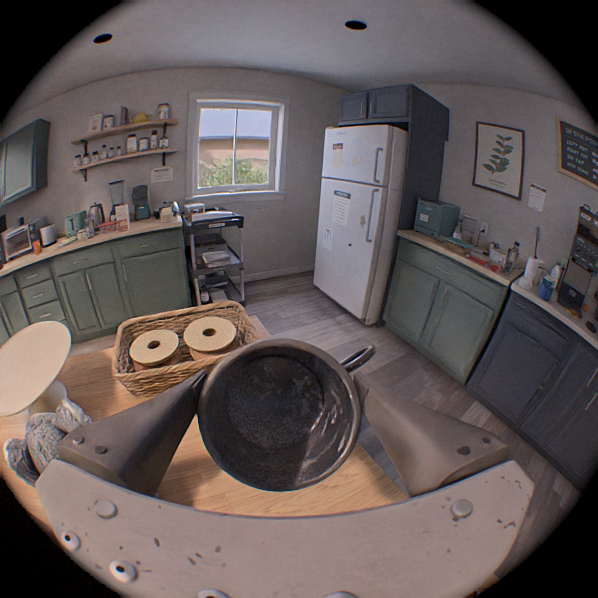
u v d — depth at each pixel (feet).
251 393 0.610
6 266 3.169
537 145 3.073
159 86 4.721
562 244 3.349
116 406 1.146
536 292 3.269
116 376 1.083
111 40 1.722
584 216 2.108
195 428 1.149
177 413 0.301
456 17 1.291
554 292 3.445
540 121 2.613
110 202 5.798
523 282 3.349
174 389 0.346
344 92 7.626
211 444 0.357
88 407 1.068
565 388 2.435
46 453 0.334
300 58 4.956
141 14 1.315
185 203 7.169
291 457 0.494
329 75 6.225
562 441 2.205
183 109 5.576
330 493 0.894
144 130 5.304
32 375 0.752
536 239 3.668
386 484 0.918
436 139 5.221
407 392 5.173
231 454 0.406
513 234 4.637
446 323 5.261
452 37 2.054
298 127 7.684
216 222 5.728
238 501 0.827
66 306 4.753
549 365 2.856
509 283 3.653
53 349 0.976
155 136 5.283
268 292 8.985
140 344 1.390
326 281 8.122
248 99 6.315
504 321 3.802
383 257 6.353
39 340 0.998
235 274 9.267
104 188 5.480
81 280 4.775
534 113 2.645
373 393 0.376
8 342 0.843
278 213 9.002
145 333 1.498
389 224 5.931
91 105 3.773
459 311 4.894
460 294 4.777
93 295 5.106
